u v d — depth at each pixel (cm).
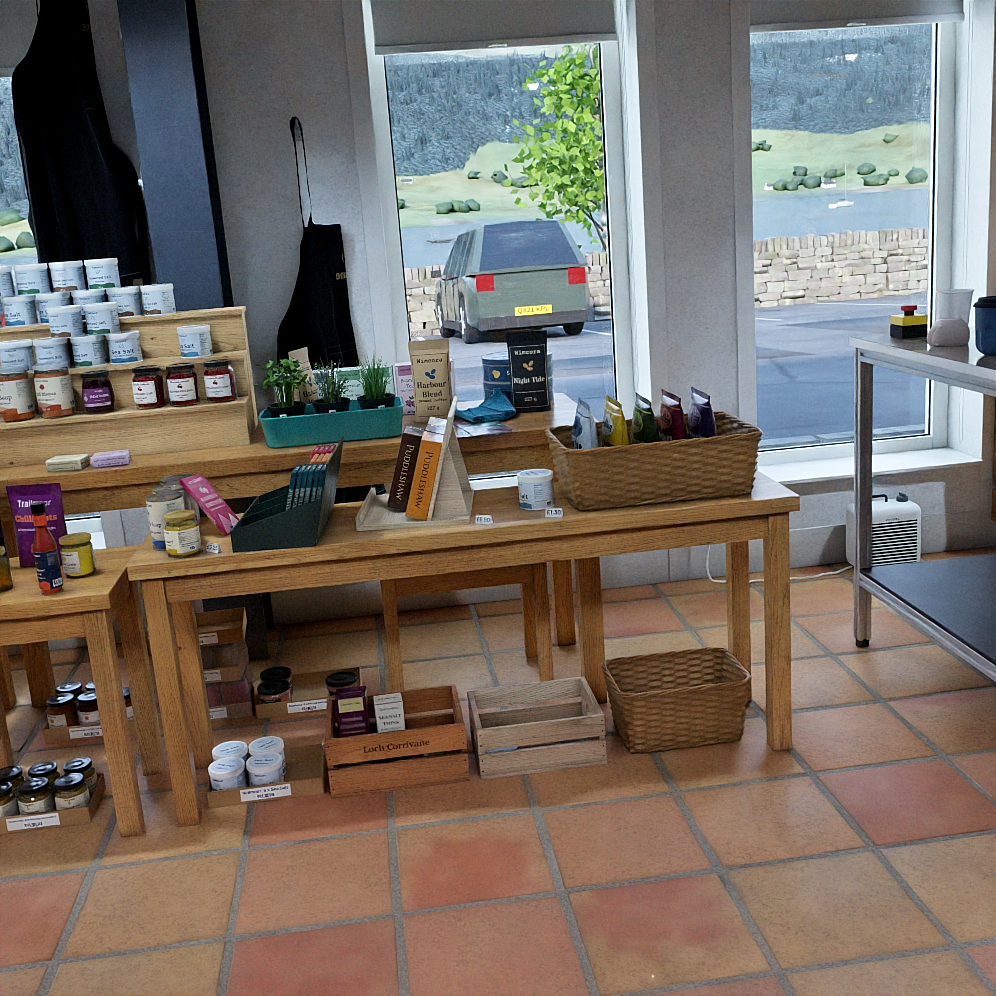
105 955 202.4
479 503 256.0
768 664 255.2
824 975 183.1
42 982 196.2
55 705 289.0
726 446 241.5
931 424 402.7
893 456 395.5
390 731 250.3
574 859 221.1
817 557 383.0
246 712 296.8
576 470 238.9
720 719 260.8
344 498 343.6
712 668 279.7
